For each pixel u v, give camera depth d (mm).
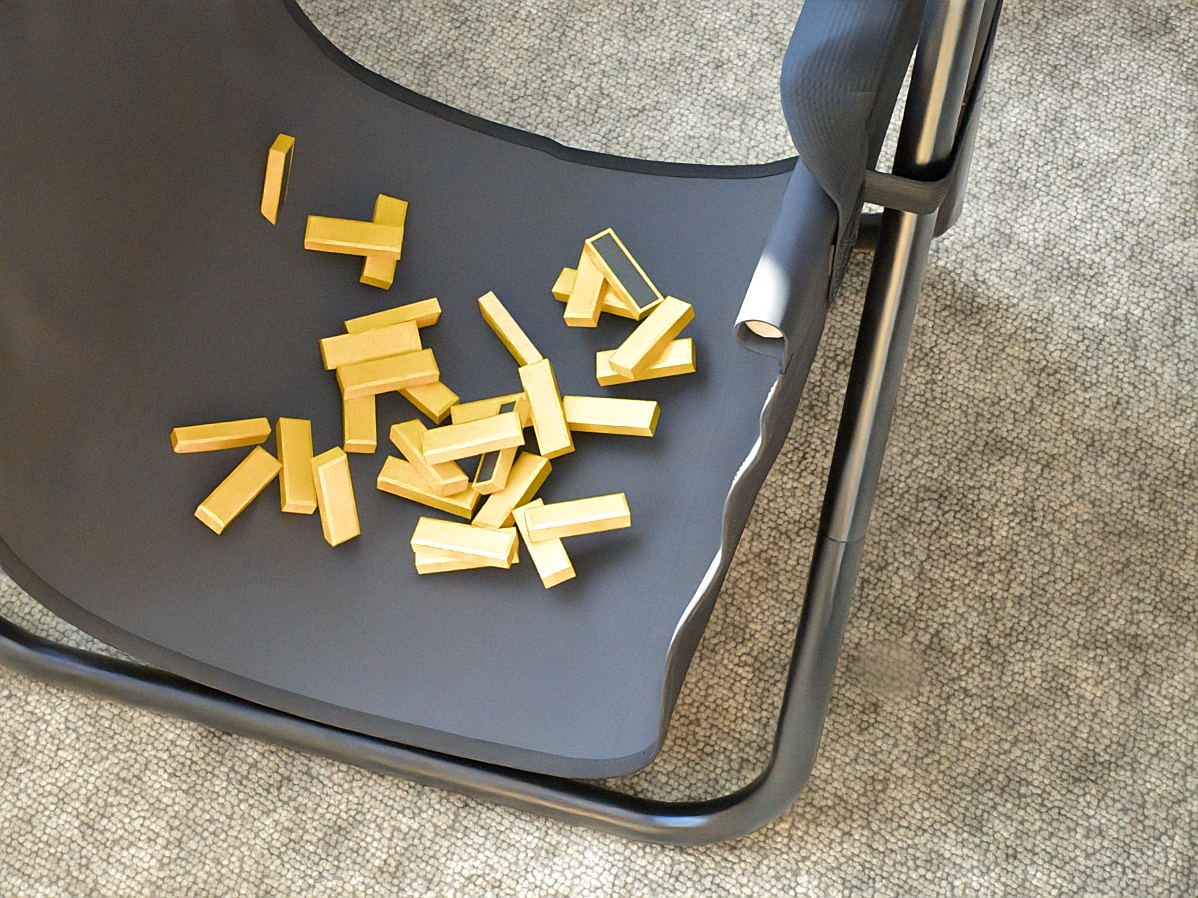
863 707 1419
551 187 1575
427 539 1420
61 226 1344
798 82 1031
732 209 1544
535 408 1469
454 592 1430
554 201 1571
